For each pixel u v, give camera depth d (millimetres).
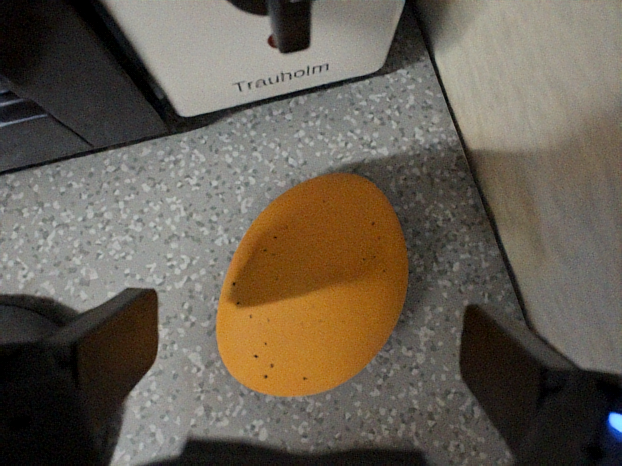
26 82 116
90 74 119
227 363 141
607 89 111
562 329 159
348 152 188
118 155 185
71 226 179
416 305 175
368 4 129
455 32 178
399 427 166
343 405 167
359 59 158
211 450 50
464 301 176
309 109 191
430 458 164
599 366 143
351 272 137
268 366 134
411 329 173
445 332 173
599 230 127
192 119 189
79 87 124
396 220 154
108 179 183
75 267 175
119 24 111
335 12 128
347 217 144
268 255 139
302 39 97
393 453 51
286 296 133
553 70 128
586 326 144
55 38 103
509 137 160
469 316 108
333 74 163
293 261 137
